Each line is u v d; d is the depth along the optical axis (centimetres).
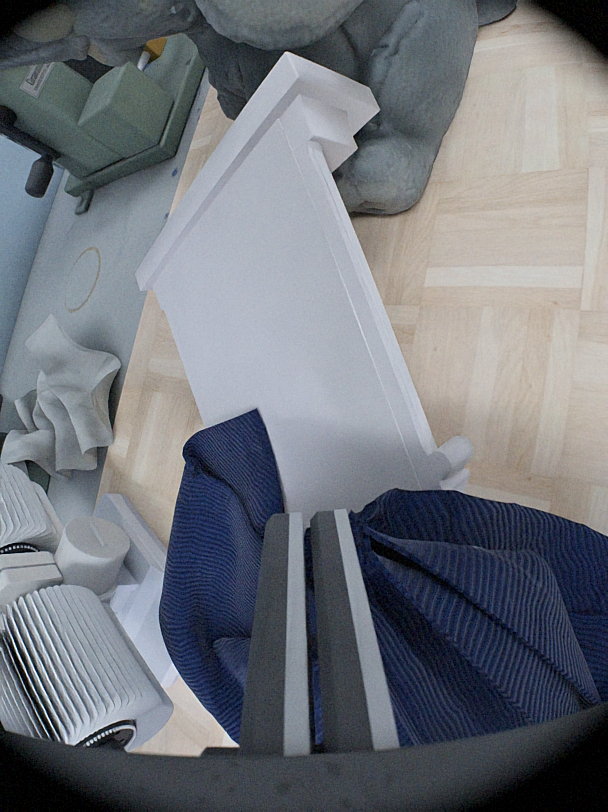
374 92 16.9
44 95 31.5
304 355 15.2
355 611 6.4
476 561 10.4
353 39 15.2
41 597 18.3
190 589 20.4
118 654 17.5
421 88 16.9
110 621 19.8
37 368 46.0
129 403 33.0
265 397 17.7
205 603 21.2
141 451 30.9
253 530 18.2
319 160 13.0
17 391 48.5
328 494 16.1
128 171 41.3
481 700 11.6
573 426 15.4
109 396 35.4
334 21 13.1
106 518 29.2
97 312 39.8
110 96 31.1
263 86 12.9
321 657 5.7
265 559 8.1
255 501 18.5
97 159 39.8
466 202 19.8
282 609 6.6
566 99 17.5
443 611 9.2
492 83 20.0
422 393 19.3
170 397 30.1
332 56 15.4
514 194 18.4
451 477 12.7
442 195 20.6
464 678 11.6
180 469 27.9
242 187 15.7
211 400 21.3
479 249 19.0
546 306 16.8
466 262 19.2
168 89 37.7
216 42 15.5
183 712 23.7
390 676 10.2
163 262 21.2
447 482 12.5
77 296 43.3
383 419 13.2
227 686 19.3
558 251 16.9
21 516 22.8
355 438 14.3
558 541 13.6
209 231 18.0
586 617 13.1
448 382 18.7
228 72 16.9
